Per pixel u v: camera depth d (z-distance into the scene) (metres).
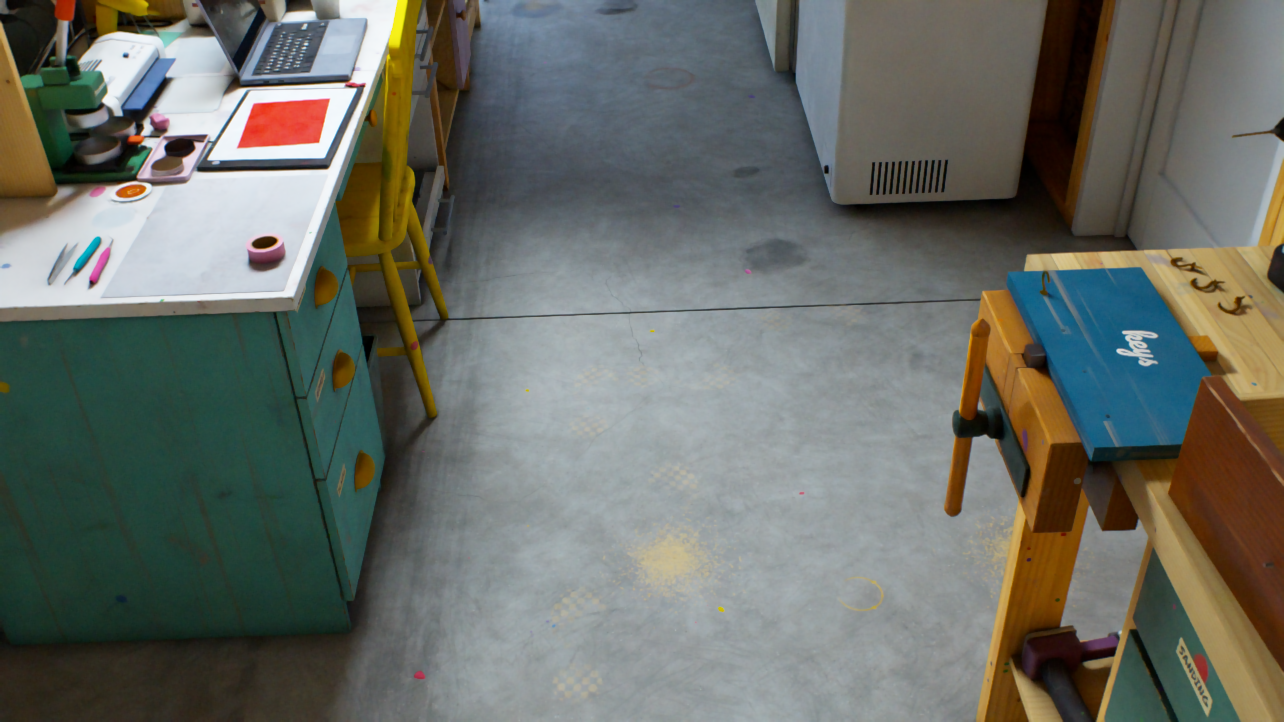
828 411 2.826
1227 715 1.161
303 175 2.202
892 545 2.478
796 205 3.593
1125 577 2.390
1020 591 1.903
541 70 4.433
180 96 2.485
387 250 2.627
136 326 1.928
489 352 3.052
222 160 2.243
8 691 2.249
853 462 2.683
